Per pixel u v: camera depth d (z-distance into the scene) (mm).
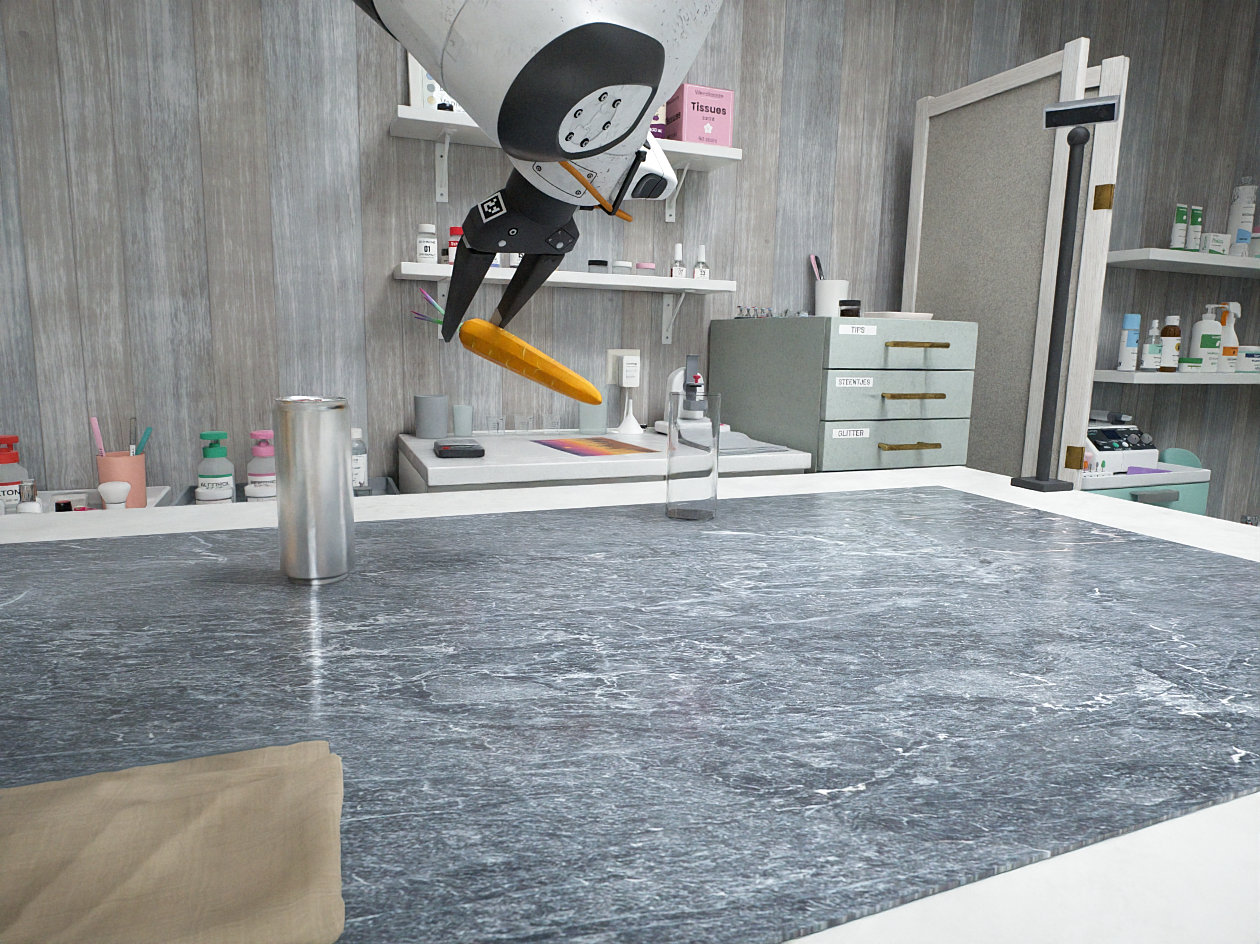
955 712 435
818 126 1949
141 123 1431
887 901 286
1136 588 672
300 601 589
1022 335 1677
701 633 544
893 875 300
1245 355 2502
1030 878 304
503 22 388
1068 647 534
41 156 1384
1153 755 394
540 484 1346
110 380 1474
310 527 614
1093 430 2048
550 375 681
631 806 340
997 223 1726
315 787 326
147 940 242
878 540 816
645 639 530
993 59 2116
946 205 1861
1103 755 393
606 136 455
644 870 299
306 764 362
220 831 303
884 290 2098
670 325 1857
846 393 1506
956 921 280
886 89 2006
